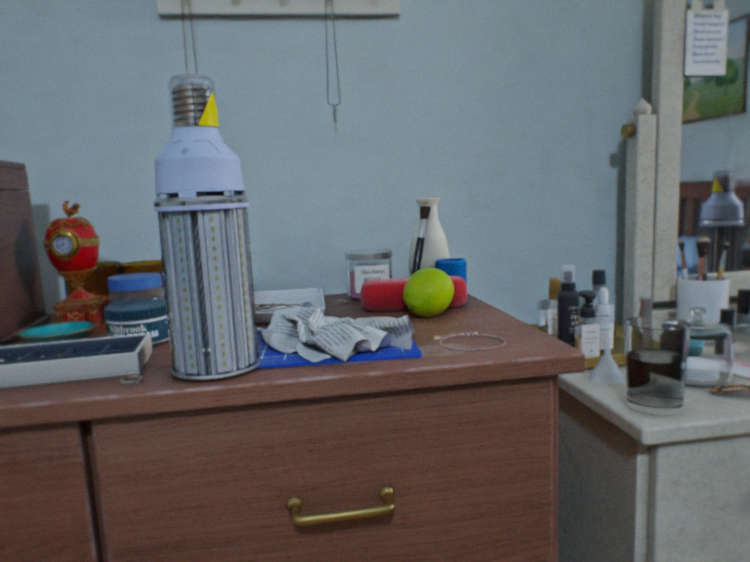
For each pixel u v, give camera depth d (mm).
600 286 1010
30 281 841
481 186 1069
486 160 1063
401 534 621
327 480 599
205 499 582
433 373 583
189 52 960
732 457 695
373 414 596
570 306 942
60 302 823
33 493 555
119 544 575
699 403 719
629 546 726
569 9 1046
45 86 934
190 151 539
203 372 569
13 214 801
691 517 698
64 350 663
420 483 615
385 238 1056
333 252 1045
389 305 855
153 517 576
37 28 921
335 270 1050
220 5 942
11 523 556
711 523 704
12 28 915
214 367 569
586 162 1093
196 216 555
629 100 1088
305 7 962
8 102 930
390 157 1036
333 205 1033
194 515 582
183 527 583
